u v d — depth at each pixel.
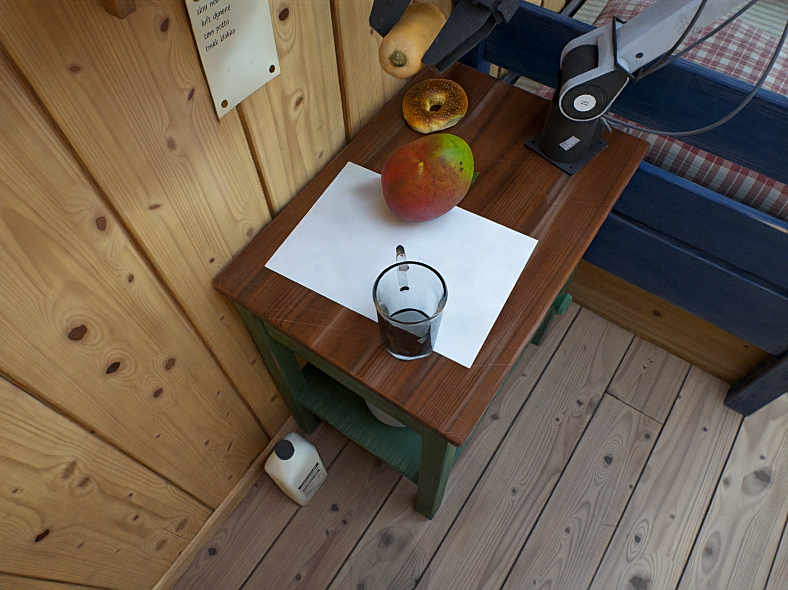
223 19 0.557
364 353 0.685
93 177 0.530
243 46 0.597
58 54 0.443
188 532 1.101
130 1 0.446
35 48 0.427
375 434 1.063
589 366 1.360
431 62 0.564
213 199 0.682
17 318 0.531
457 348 0.686
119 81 0.499
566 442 1.269
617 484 1.221
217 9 0.545
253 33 0.600
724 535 1.167
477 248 0.759
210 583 1.136
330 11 0.704
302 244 0.767
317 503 1.210
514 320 0.705
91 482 0.755
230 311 0.838
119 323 0.650
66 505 0.734
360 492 1.221
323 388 1.111
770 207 1.005
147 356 0.724
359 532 1.180
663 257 1.109
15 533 0.677
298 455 1.031
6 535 0.665
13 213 0.477
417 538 1.173
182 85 0.560
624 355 1.374
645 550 1.155
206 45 0.555
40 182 0.483
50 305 0.556
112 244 0.587
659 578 1.129
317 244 0.767
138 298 0.658
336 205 0.800
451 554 1.156
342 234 0.774
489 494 1.215
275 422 1.202
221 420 0.986
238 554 1.162
